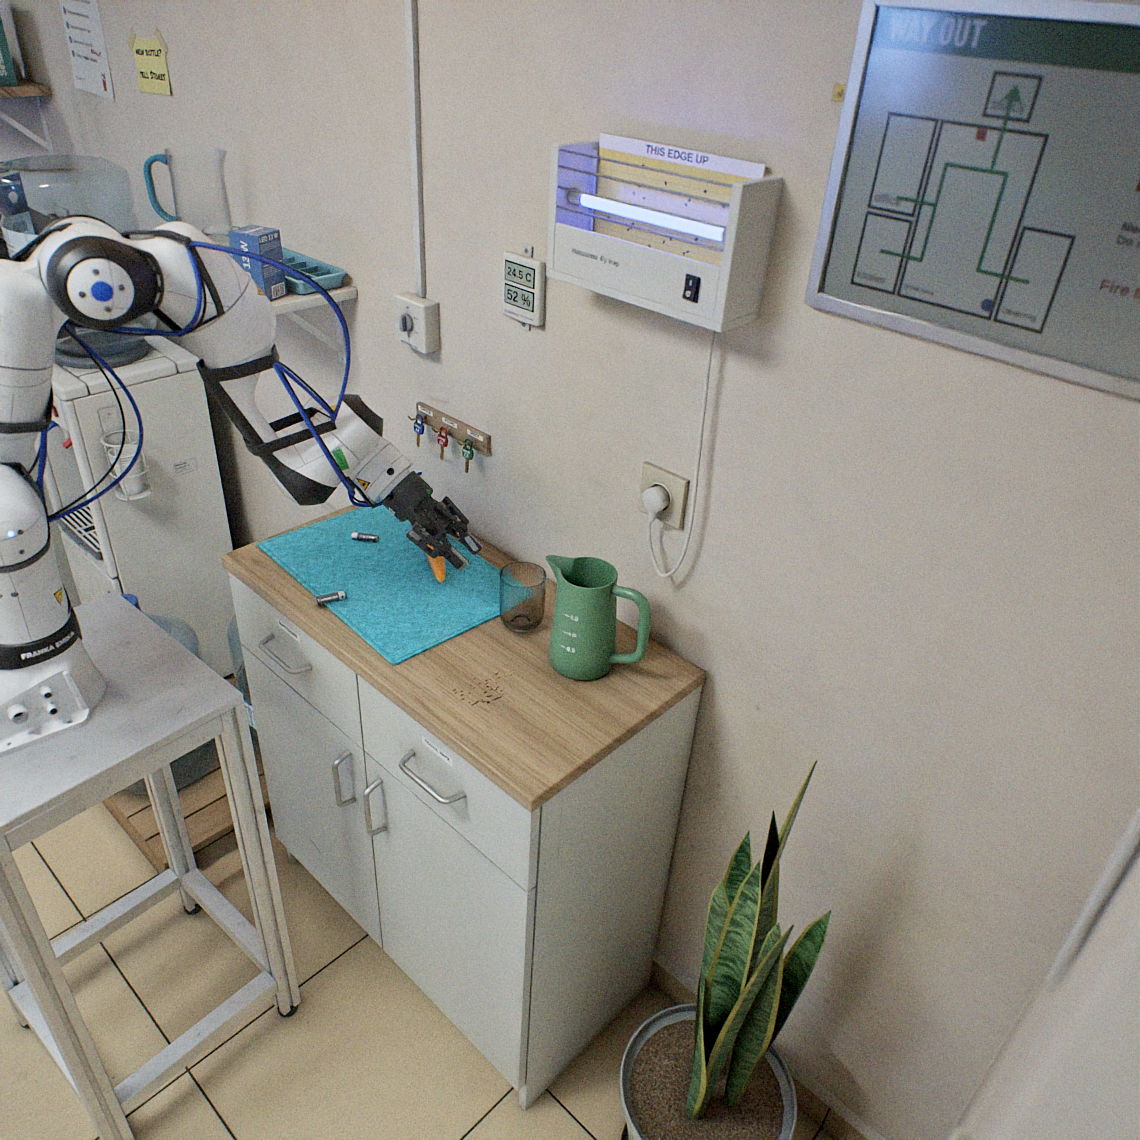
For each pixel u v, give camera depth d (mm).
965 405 1016
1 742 1253
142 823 2085
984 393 997
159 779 1770
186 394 2180
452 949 1595
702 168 1120
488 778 1261
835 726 1321
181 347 2391
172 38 1866
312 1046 1773
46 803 1186
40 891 2030
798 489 1213
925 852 1292
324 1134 1642
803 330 1121
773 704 1390
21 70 2442
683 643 1479
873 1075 1550
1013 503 1020
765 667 1373
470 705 1349
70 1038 1385
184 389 2171
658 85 1134
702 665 1467
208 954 1924
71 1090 1682
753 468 1251
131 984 1860
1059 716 1076
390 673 1400
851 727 1301
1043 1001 662
